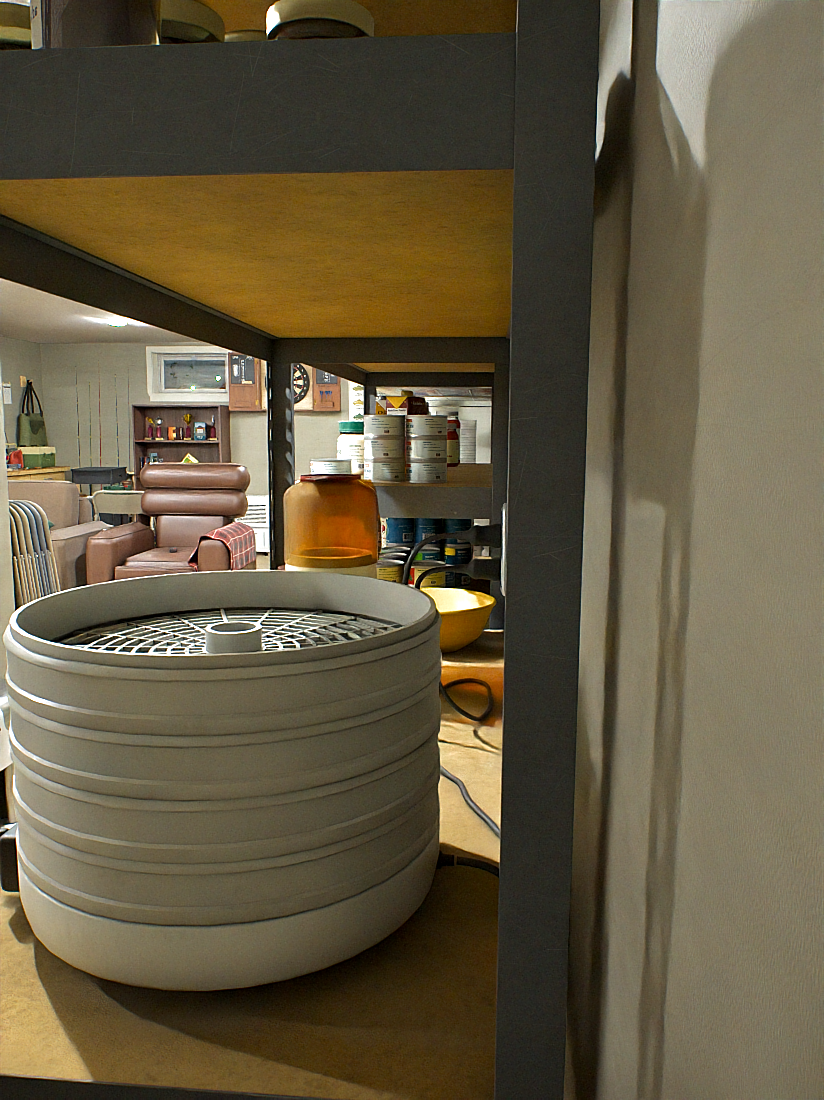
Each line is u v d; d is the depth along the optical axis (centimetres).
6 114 42.1
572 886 60.9
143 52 41.1
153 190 61.1
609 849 43.8
